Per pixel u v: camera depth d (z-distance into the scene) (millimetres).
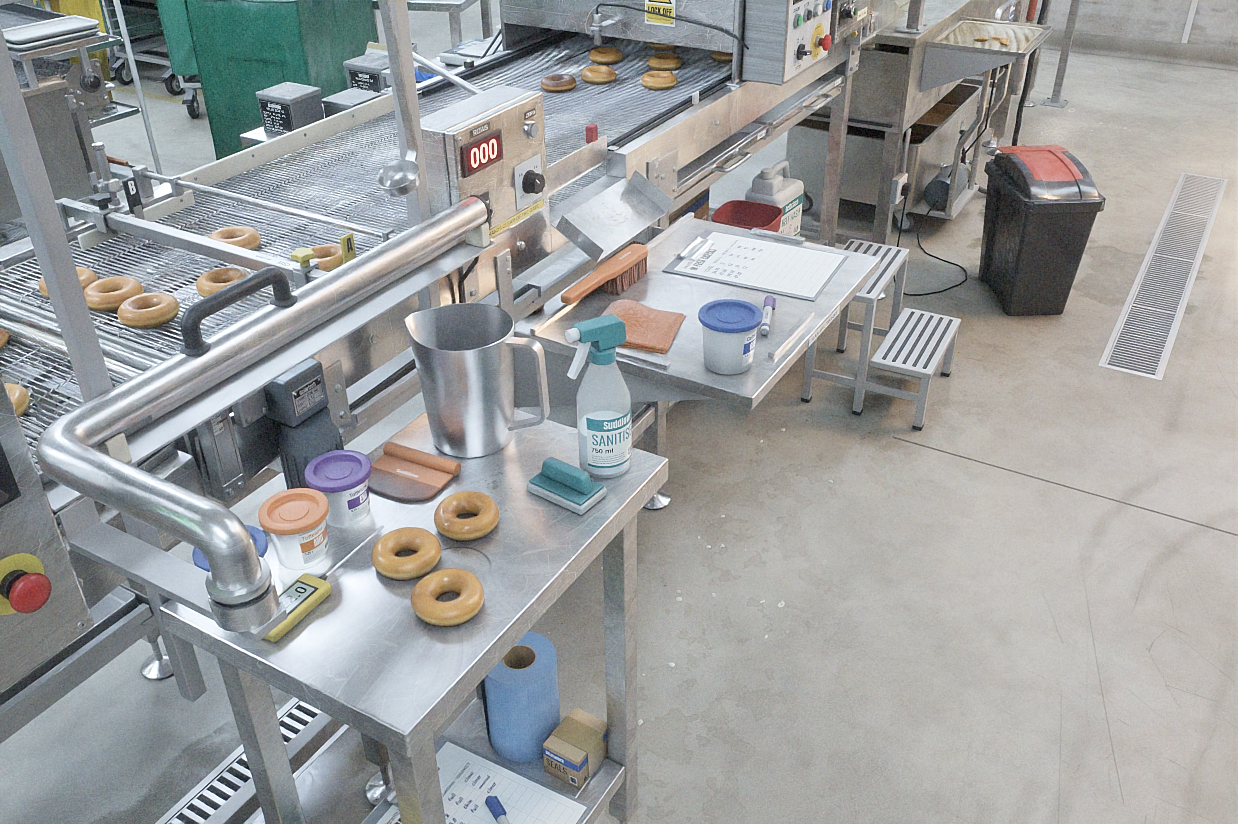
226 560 988
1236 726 2275
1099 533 2814
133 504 1024
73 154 3501
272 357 1385
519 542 1442
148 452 1208
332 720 1917
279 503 1403
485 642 1286
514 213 1793
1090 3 6623
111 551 1126
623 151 2272
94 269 1853
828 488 2994
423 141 1636
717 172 2726
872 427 3247
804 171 4495
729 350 1806
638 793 2155
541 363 1537
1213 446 3138
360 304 1508
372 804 2142
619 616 1717
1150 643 2480
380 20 6276
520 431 1666
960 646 2481
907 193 3718
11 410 984
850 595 2630
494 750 1938
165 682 2423
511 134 1726
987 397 3380
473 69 2822
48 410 1871
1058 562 2721
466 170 1644
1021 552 2755
